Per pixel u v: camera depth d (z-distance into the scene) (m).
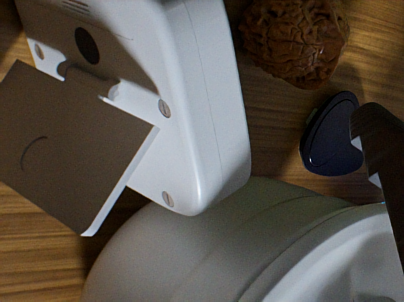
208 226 0.221
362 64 0.342
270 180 0.251
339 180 0.356
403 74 0.370
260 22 0.261
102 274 0.228
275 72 0.268
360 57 0.339
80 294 0.241
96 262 0.238
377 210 0.219
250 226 0.216
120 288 0.219
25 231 0.235
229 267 0.205
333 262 0.206
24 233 0.235
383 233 0.222
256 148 0.304
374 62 0.348
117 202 0.259
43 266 0.244
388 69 0.359
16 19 0.211
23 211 0.232
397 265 0.234
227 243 0.212
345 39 0.263
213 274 0.205
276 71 0.268
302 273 0.197
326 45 0.260
